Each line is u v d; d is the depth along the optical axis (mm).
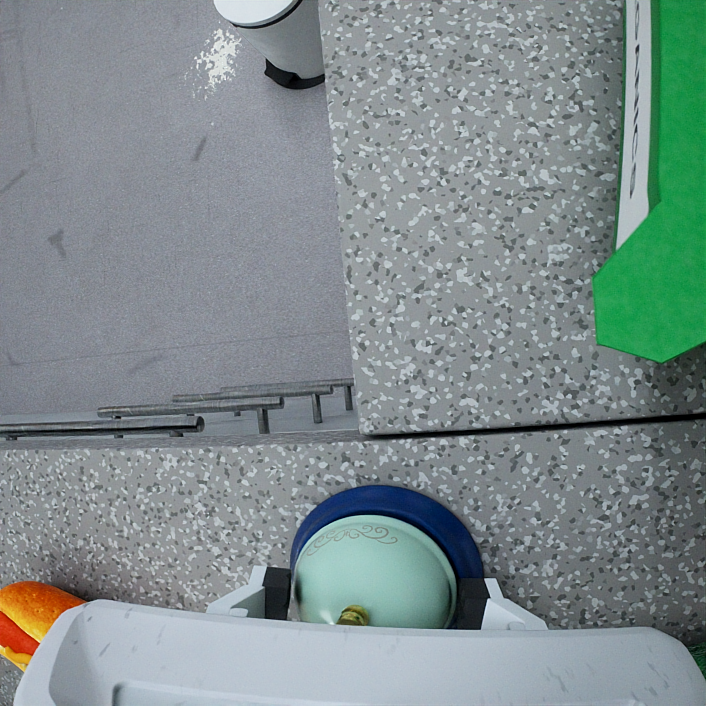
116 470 296
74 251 1380
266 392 701
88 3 1361
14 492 316
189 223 1293
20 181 1425
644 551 231
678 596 227
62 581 310
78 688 138
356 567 219
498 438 246
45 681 134
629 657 168
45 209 1402
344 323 1209
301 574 231
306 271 1226
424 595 217
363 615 213
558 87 233
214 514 282
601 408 234
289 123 1224
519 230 240
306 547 245
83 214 1370
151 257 1321
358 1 254
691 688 151
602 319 94
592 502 236
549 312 239
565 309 237
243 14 947
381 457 259
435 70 246
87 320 1374
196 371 1300
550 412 240
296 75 1184
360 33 254
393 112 252
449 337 250
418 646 174
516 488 244
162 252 1313
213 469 281
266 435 307
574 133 232
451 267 248
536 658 169
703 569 224
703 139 88
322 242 1215
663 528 229
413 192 251
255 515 276
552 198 236
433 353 252
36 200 1410
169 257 1309
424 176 250
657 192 91
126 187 1335
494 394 246
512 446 244
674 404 226
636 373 230
